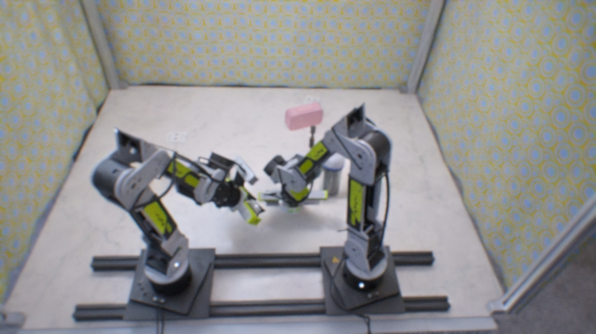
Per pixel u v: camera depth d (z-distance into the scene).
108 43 1.451
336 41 1.483
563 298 1.882
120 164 0.634
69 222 1.092
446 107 1.377
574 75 0.788
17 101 0.977
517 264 0.977
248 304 0.923
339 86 1.613
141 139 0.625
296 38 1.462
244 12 1.393
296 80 1.586
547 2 0.872
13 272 1.822
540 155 0.890
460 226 1.157
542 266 0.823
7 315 0.879
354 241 0.861
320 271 1.028
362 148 0.695
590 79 0.755
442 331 0.944
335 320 0.940
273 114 1.481
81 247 1.039
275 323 0.928
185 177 0.770
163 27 1.415
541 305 1.850
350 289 0.940
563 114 0.821
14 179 0.986
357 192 0.767
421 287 1.011
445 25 1.367
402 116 1.516
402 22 1.453
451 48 1.328
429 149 1.389
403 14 1.432
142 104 1.481
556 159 0.850
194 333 0.902
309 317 0.940
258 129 1.415
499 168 1.054
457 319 0.959
